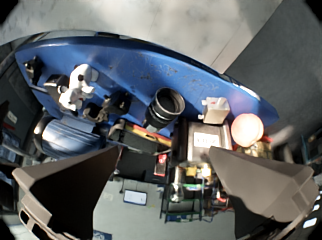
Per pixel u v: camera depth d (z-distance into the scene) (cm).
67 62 15.9
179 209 233.1
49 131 26.4
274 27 37.0
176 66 16.6
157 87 21.0
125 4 8.7
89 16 9.3
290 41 36.6
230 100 21.0
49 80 16.9
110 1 8.0
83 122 35.4
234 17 8.3
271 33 43.0
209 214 196.8
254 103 20.1
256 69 77.5
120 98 20.9
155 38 13.1
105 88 22.3
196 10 8.9
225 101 20.4
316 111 75.6
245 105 21.3
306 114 95.0
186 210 232.5
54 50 12.8
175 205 236.7
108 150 7.8
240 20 8.3
